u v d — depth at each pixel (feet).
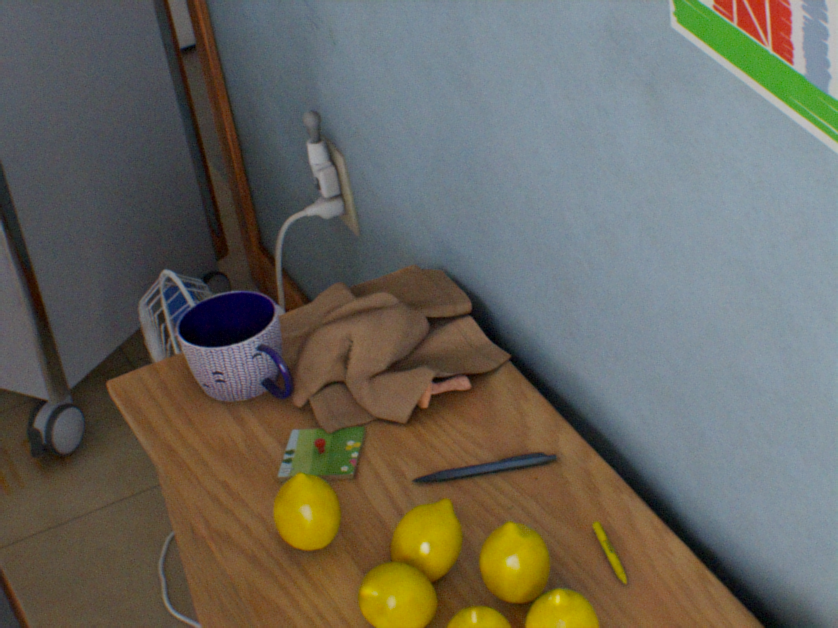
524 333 7.464
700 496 6.492
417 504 6.824
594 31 6.007
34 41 9.256
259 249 10.598
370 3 7.754
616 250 6.422
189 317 7.518
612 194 6.299
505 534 6.217
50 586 9.122
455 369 7.398
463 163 7.428
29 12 9.202
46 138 9.416
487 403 7.224
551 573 6.455
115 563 9.188
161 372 7.663
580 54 6.155
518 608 6.345
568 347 7.103
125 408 7.513
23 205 9.359
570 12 6.115
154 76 9.967
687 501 6.604
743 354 5.845
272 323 7.368
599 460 6.879
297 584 6.582
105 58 9.660
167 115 10.091
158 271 10.216
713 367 6.063
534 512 6.707
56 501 9.618
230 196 11.704
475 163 7.314
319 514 6.547
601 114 6.167
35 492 9.697
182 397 7.513
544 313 7.203
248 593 6.579
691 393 6.276
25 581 9.174
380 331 7.319
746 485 6.140
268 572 6.649
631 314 6.491
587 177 6.431
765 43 5.104
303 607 6.488
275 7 8.929
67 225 9.621
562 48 6.261
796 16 4.922
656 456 6.713
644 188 6.069
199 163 10.320
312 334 7.417
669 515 6.788
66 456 9.895
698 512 6.552
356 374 7.329
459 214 7.662
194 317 7.538
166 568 9.111
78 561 9.236
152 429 7.378
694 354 6.155
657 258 6.158
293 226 9.948
